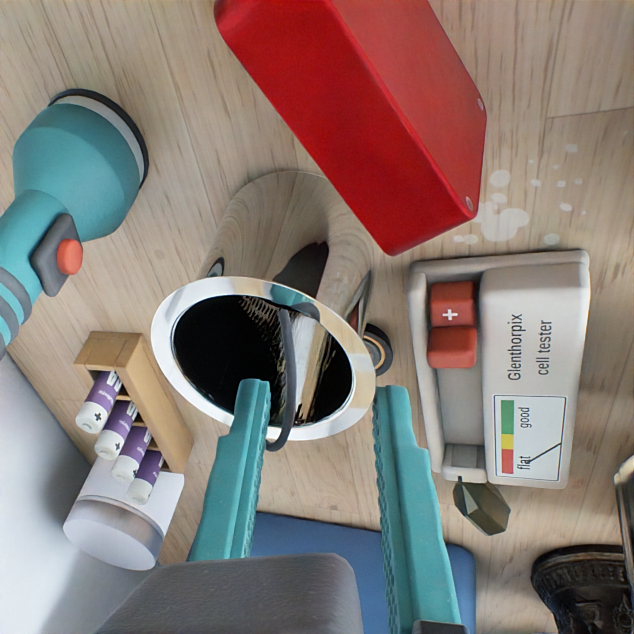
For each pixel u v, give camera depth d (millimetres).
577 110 196
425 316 252
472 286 241
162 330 226
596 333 256
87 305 345
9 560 430
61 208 224
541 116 200
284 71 152
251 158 243
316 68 149
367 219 176
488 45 190
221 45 214
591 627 357
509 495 357
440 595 150
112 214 241
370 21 152
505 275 232
